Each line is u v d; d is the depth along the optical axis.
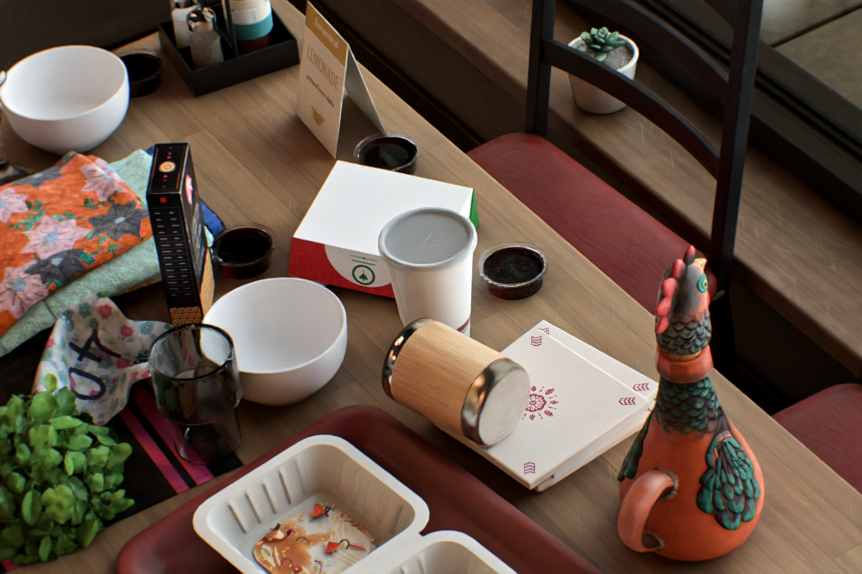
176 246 2.424
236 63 2.818
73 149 2.733
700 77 2.911
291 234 2.616
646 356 2.424
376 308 2.513
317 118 2.733
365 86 2.677
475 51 3.368
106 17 4.325
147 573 2.237
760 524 2.239
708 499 2.154
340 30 4.079
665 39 2.951
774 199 3.063
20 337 2.499
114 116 2.727
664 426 2.142
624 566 2.213
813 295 2.920
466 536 2.193
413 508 2.224
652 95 3.014
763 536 2.227
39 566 2.273
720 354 3.054
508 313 2.490
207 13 2.791
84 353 2.462
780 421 2.754
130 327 2.436
